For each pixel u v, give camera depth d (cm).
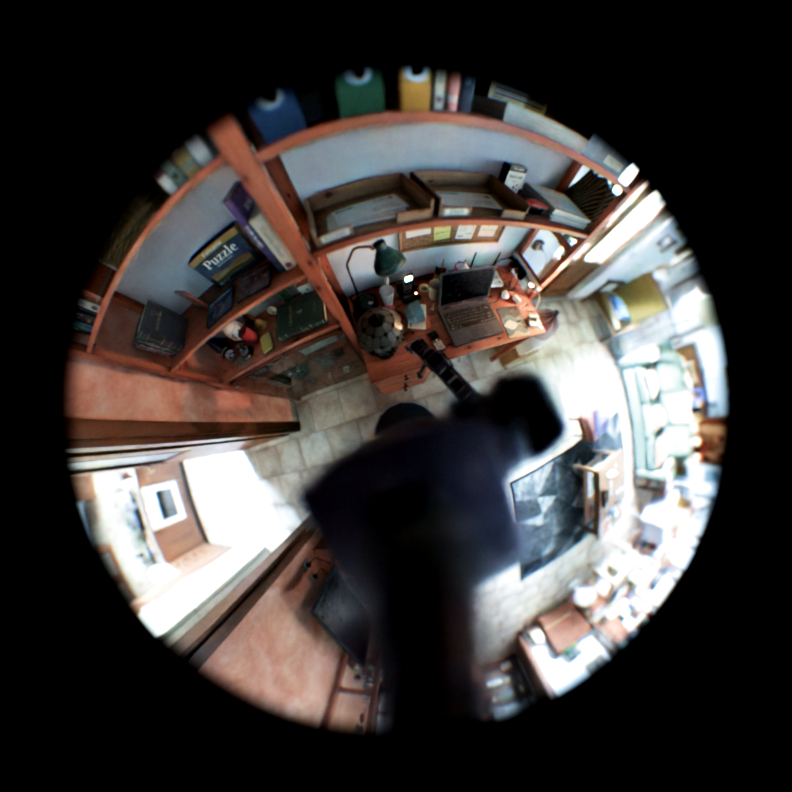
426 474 11.8
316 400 164.9
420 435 12.1
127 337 23.8
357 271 78.0
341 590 81.7
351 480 12.0
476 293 81.2
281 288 41.4
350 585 5.4
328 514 11.9
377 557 5.6
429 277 91.7
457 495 11.6
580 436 136.1
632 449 135.8
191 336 42.2
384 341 61.0
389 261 50.9
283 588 63.1
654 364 97.6
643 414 109.7
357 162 26.8
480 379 159.1
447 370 56.8
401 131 18.5
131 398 26.4
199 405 62.1
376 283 91.6
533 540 138.4
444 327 88.4
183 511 135.1
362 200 36.1
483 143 20.7
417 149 24.8
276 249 32.7
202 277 39.3
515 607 126.8
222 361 74.5
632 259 62.9
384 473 12.0
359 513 11.8
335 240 34.4
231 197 14.9
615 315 114.8
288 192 27.6
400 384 127.3
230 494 160.9
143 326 23.5
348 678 41.6
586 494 125.3
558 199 28.9
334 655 52.2
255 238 26.5
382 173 32.3
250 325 75.1
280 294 65.3
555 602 119.6
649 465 97.9
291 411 156.3
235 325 64.3
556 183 28.7
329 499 12.0
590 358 153.6
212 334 41.9
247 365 72.9
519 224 34.5
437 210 32.2
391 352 67.7
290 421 147.8
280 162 18.0
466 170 32.2
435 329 88.5
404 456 12.0
